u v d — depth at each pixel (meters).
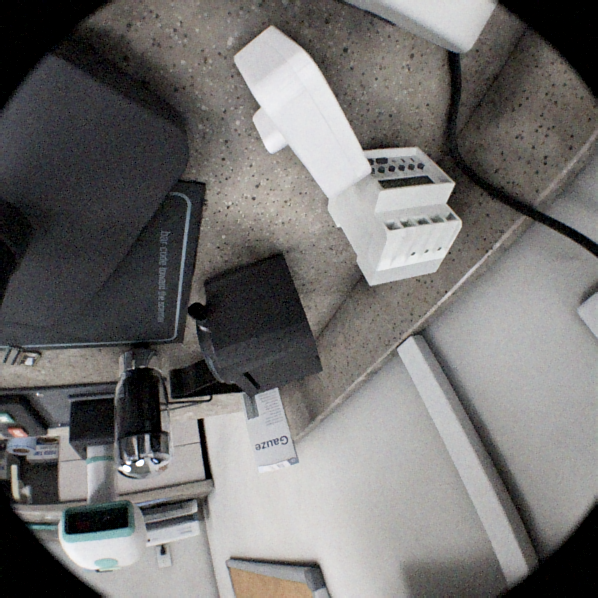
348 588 0.398
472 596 0.225
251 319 0.238
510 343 0.218
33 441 1.233
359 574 0.376
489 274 0.232
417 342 0.281
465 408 0.251
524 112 0.182
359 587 0.375
